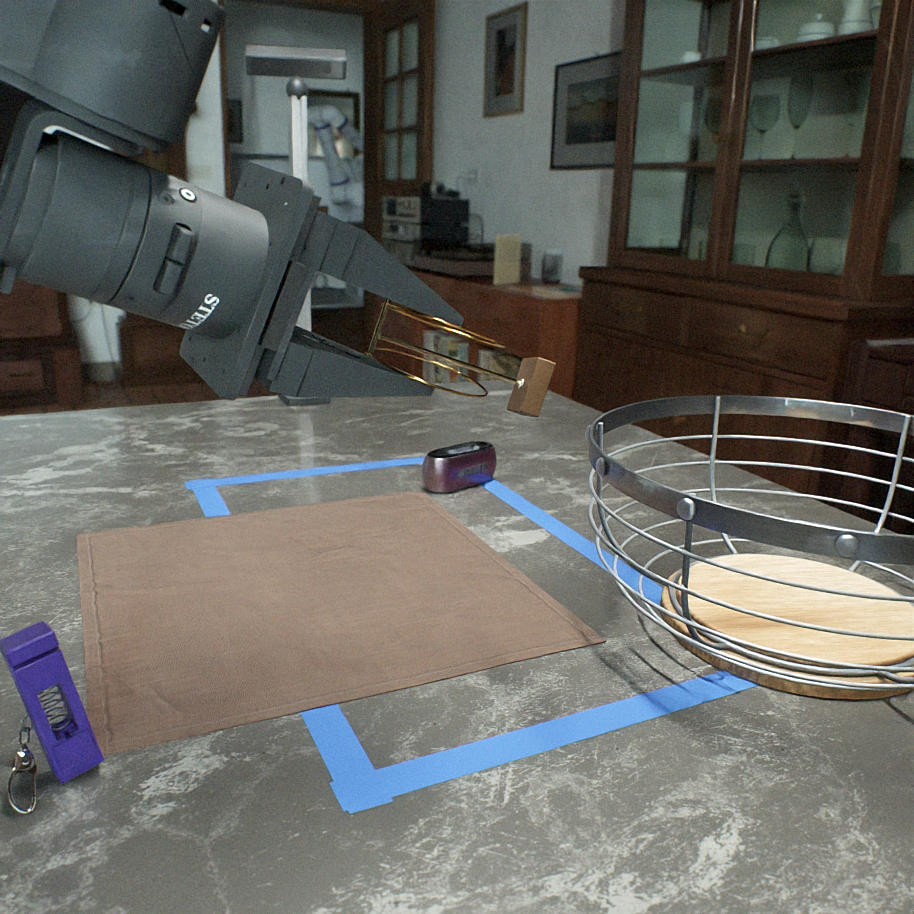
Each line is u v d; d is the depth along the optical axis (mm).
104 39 289
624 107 2441
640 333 2372
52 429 982
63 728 391
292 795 391
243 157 6866
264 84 7228
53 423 1007
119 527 700
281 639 528
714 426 668
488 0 3681
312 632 538
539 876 348
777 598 564
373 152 4897
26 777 396
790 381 1917
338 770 410
